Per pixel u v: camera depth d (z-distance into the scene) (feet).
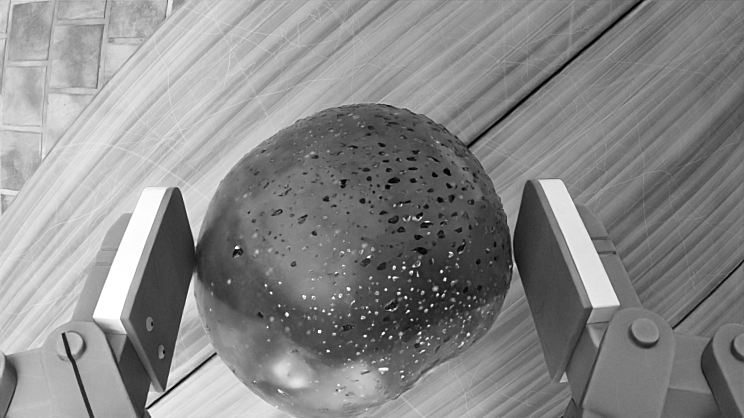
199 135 0.965
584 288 0.283
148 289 0.294
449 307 0.330
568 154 0.929
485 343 0.987
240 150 0.964
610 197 0.935
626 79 0.903
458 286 0.331
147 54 0.949
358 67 0.931
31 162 3.757
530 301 0.363
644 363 0.238
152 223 0.319
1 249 1.031
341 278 0.315
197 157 0.971
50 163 0.993
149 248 0.302
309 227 0.321
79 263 1.019
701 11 0.872
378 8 0.914
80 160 0.987
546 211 0.334
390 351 0.322
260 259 0.325
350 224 0.320
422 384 1.007
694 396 0.241
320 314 0.315
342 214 0.322
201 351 1.026
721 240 0.931
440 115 0.934
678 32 0.883
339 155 0.341
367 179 0.330
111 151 0.980
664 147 0.915
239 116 0.955
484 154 0.939
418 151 0.347
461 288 0.332
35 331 1.054
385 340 0.320
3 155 3.767
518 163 0.937
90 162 0.986
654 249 0.943
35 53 3.632
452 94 0.928
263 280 0.323
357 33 0.923
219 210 0.358
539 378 0.992
